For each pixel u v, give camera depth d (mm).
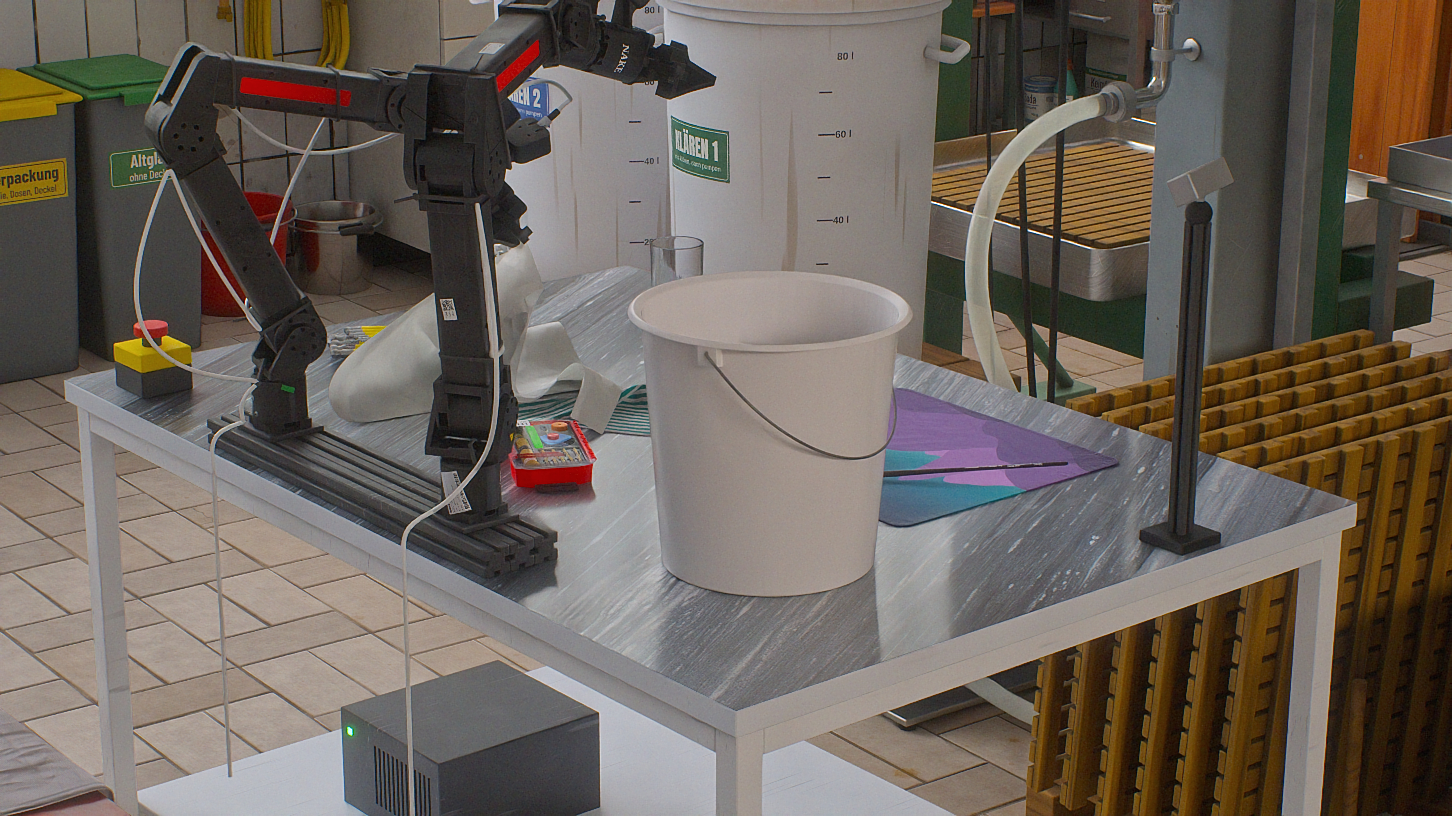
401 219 6769
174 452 3202
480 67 2705
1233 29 3980
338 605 4821
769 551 2697
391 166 6762
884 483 3033
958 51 4471
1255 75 4032
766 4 4307
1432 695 3781
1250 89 4033
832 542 2713
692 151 4490
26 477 5456
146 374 3312
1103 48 8047
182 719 4362
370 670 4550
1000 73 8173
